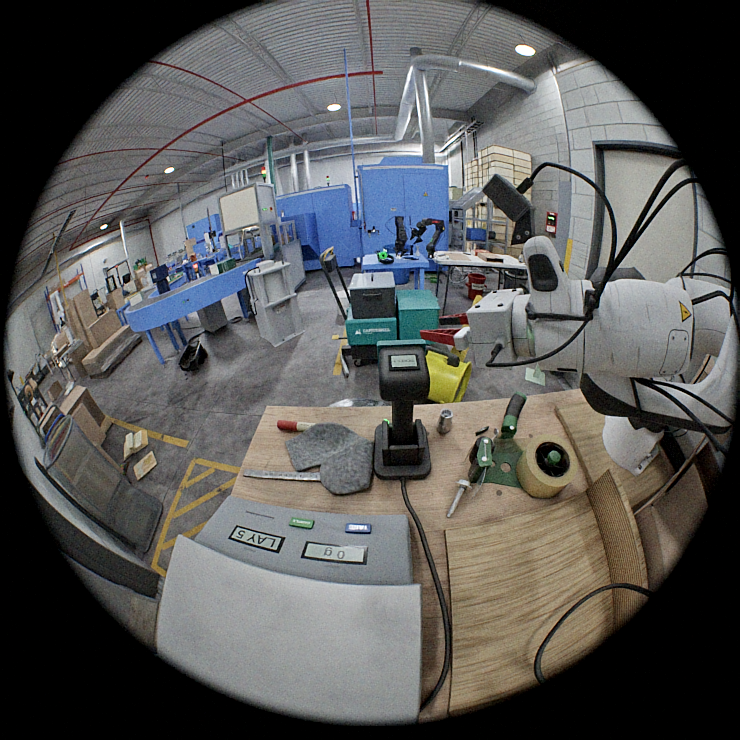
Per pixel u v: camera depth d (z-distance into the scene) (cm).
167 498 100.8
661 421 10.2
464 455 39.8
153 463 120.6
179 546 16.1
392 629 11.4
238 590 13.6
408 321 179.0
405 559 20.7
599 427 35.7
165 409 174.2
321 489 36.4
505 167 326.7
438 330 27.2
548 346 16.4
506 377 186.1
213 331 297.9
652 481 18.7
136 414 165.3
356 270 505.9
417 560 25.2
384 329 183.7
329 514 28.9
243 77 199.2
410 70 216.8
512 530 25.2
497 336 20.2
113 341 253.6
